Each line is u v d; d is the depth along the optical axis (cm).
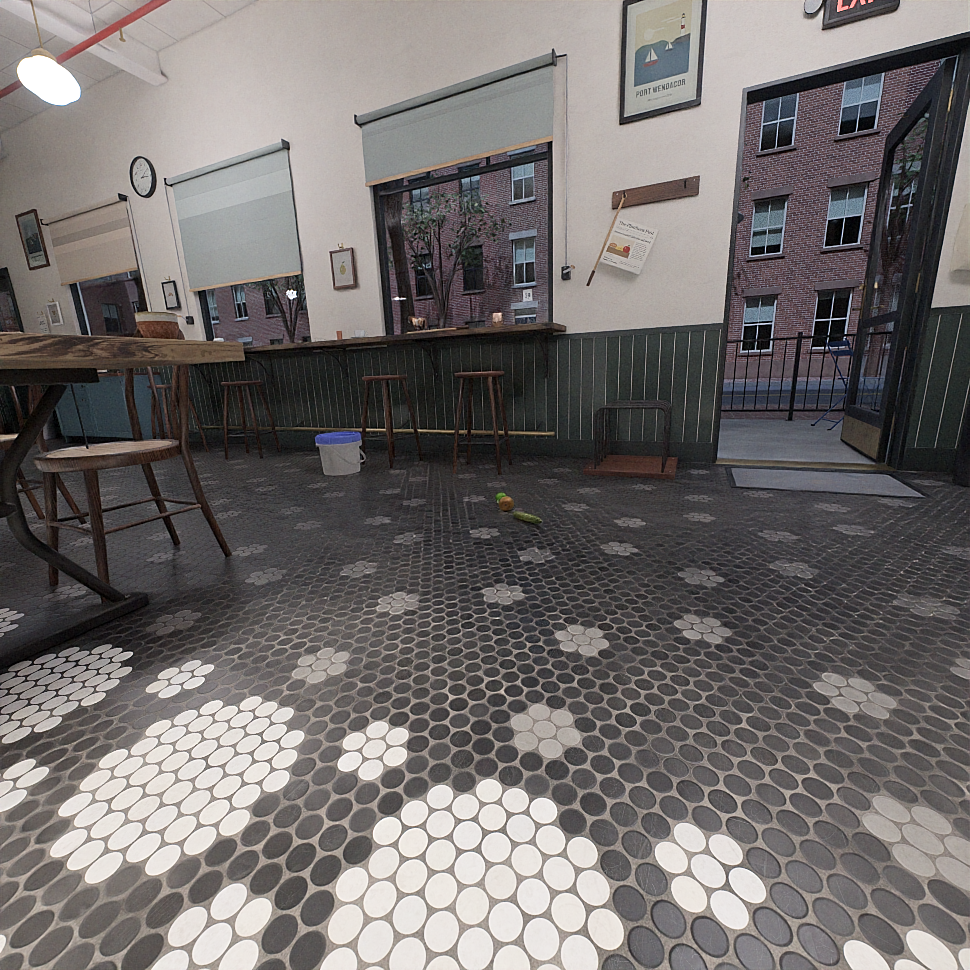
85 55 416.4
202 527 215.7
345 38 342.5
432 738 85.6
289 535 199.8
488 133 314.8
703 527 189.1
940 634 110.9
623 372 318.2
